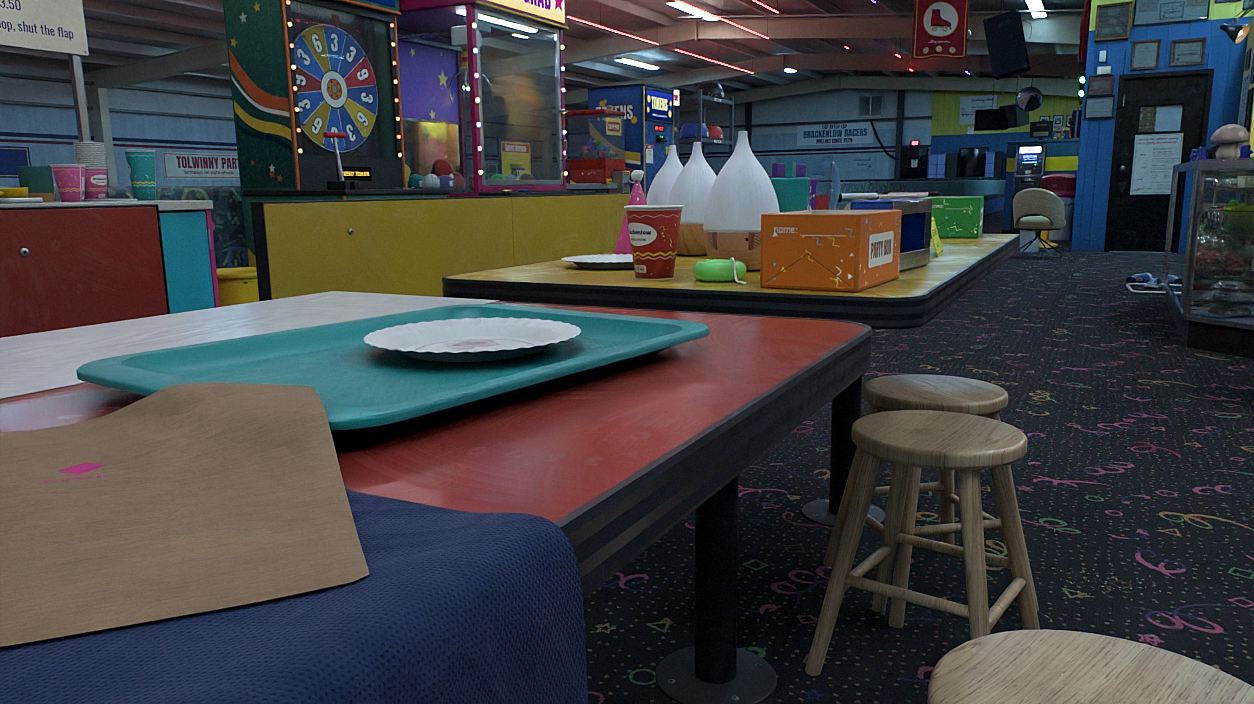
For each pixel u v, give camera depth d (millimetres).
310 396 518
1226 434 3159
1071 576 2043
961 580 2026
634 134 5939
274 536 362
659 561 2146
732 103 7894
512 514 376
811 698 1570
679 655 1705
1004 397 1840
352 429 521
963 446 1498
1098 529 2315
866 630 1805
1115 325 5531
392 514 389
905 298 1105
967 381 1984
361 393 609
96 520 384
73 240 1286
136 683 258
